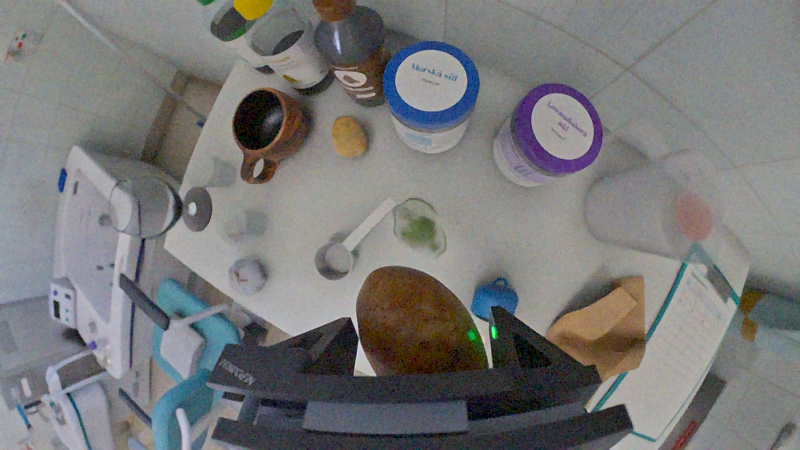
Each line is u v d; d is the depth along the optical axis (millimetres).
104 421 780
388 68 241
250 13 190
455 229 351
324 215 363
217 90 1291
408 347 103
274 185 367
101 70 735
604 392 341
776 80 79
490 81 342
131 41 802
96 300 776
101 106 835
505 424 59
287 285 370
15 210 481
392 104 242
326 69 320
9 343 340
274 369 72
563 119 230
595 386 78
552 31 227
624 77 226
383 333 107
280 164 365
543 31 234
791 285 242
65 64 517
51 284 632
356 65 242
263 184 368
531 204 343
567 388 78
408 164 353
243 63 366
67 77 552
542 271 345
